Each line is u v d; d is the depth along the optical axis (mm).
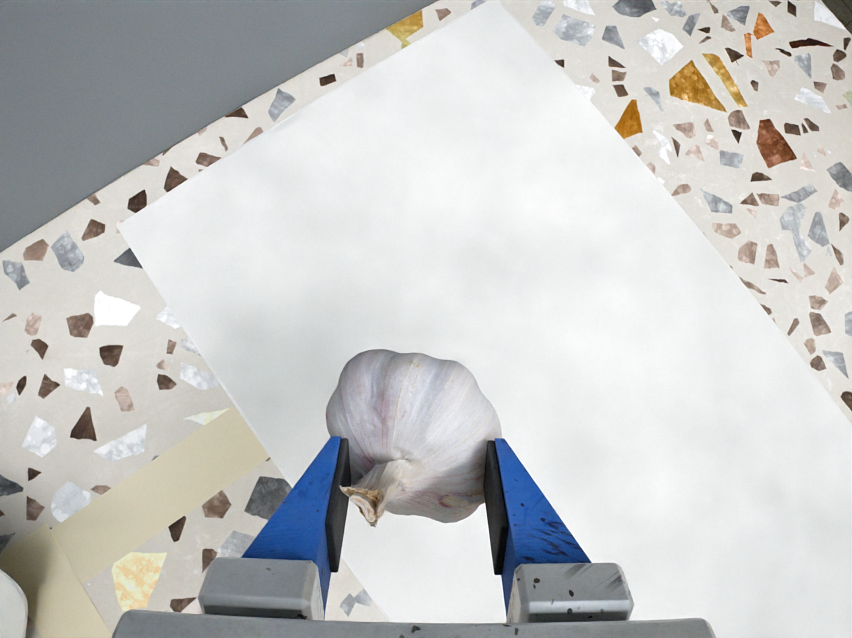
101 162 337
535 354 351
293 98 381
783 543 337
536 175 377
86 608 306
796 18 431
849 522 343
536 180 376
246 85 361
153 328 343
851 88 420
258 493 327
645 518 335
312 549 121
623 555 330
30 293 341
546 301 359
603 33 411
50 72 259
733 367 359
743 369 359
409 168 371
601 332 357
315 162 368
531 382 348
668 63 410
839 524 342
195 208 356
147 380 336
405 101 382
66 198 344
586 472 338
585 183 378
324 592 129
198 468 327
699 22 421
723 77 411
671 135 396
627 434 345
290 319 345
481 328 352
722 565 332
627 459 342
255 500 326
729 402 354
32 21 230
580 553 121
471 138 379
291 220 358
